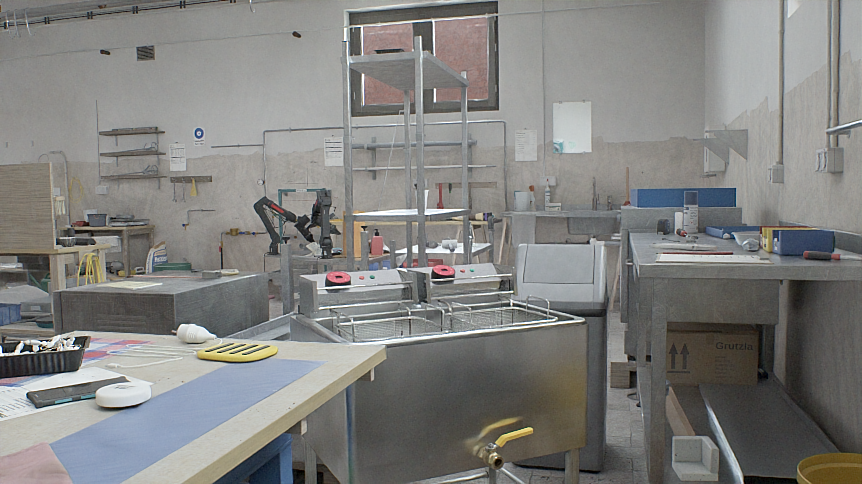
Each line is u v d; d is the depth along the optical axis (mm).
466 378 1746
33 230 4170
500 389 1791
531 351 1824
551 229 6757
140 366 1310
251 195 7546
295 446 2379
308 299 1977
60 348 1285
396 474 1682
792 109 3113
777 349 3393
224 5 7408
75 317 2670
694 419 2583
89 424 976
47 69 8109
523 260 2719
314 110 7285
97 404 1072
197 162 7684
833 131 2263
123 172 7942
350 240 3276
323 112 7261
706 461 2061
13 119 8293
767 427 2393
